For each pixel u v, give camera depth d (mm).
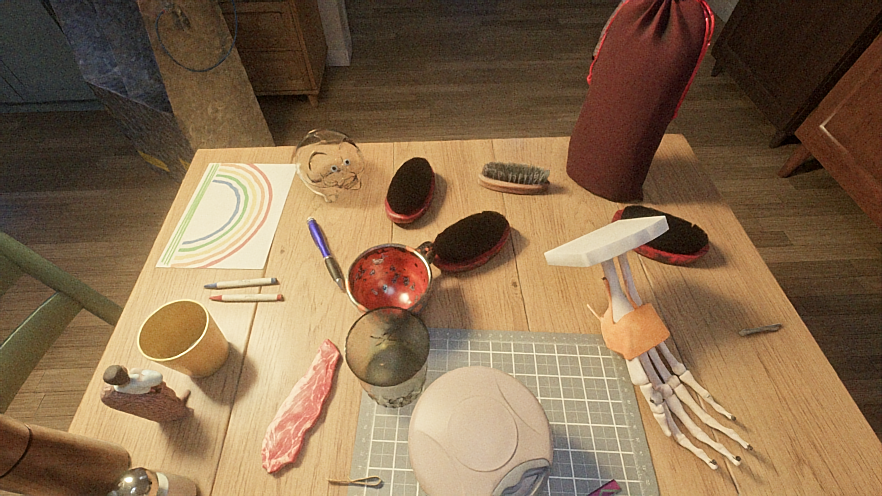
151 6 1114
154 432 432
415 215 585
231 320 510
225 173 667
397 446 420
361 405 445
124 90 1399
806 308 1345
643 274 547
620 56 479
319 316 512
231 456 418
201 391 457
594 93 535
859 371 1219
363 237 587
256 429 433
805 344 486
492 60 2285
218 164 681
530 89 2113
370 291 512
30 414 1159
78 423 438
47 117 1994
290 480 404
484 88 2121
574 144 609
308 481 404
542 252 570
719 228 593
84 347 1279
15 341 622
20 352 631
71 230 1564
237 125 1515
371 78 2183
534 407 357
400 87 2131
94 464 371
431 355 479
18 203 1651
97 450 378
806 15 1585
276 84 1880
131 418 440
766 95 1781
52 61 1787
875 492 395
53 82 1865
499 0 2743
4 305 1370
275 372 470
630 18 461
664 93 476
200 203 628
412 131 1912
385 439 424
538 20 2568
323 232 593
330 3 2009
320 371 460
